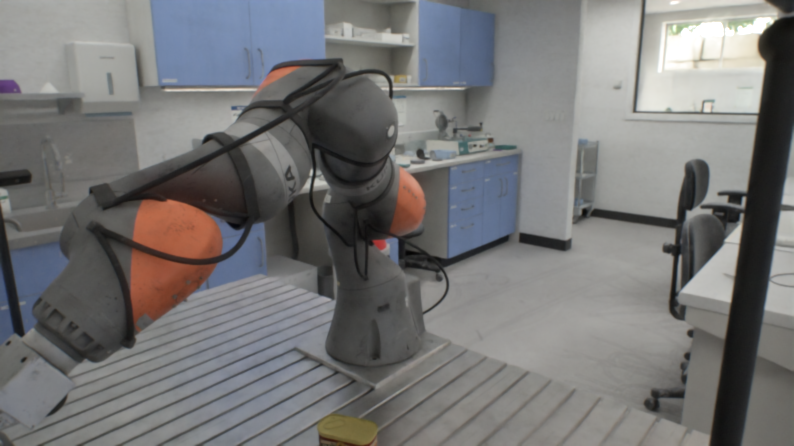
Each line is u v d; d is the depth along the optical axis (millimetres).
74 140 2686
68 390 530
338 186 1029
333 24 3653
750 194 309
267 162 694
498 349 3004
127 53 2693
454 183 4212
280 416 1073
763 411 1519
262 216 724
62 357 545
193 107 3140
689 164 3359
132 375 1235
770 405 1505
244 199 683
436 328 3281
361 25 4013
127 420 1063
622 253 4737
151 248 565
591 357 2900
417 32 4099
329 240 1254
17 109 2488
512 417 1078
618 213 5910
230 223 771
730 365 330
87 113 2647
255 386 1184
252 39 3021
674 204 5513
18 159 2517
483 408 1099
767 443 1527
